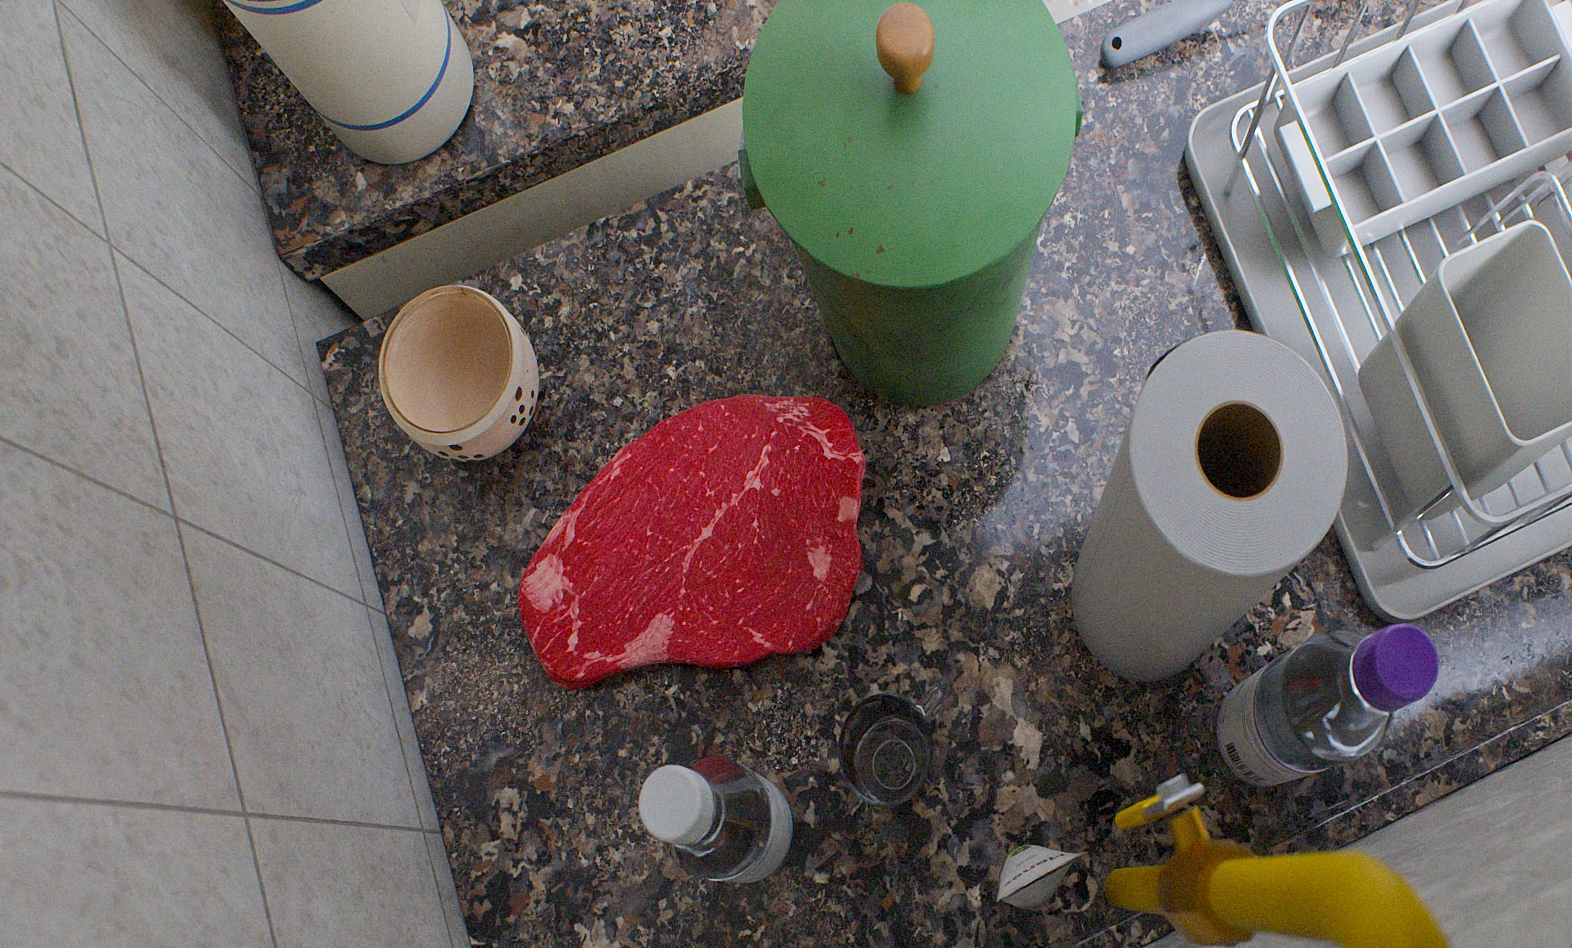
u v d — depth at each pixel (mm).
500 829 614
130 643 411
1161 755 618
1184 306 660
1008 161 474
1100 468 644
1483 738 573
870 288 493
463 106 653
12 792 338
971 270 474
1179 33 671
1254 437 435
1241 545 408
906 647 628
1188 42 687
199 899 403
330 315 696
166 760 409
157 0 607
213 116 627
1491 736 564
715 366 655
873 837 612
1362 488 638
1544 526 634
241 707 466
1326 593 632
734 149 734
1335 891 208
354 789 536
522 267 666
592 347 658
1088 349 656
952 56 475
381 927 519
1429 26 612
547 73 664
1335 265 660
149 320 494
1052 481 643
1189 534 409
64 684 373
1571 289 502
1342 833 551
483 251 717
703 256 666
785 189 478
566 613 614
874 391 645
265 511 538
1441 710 621
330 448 633
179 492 473
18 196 433
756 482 625
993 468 644
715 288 663
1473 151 631
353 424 651
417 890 566
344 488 634
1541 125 633
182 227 551
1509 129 613
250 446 545
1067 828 612
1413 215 611
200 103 616
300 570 553
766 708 623
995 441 647
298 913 459
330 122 626
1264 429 424
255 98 662
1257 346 421
